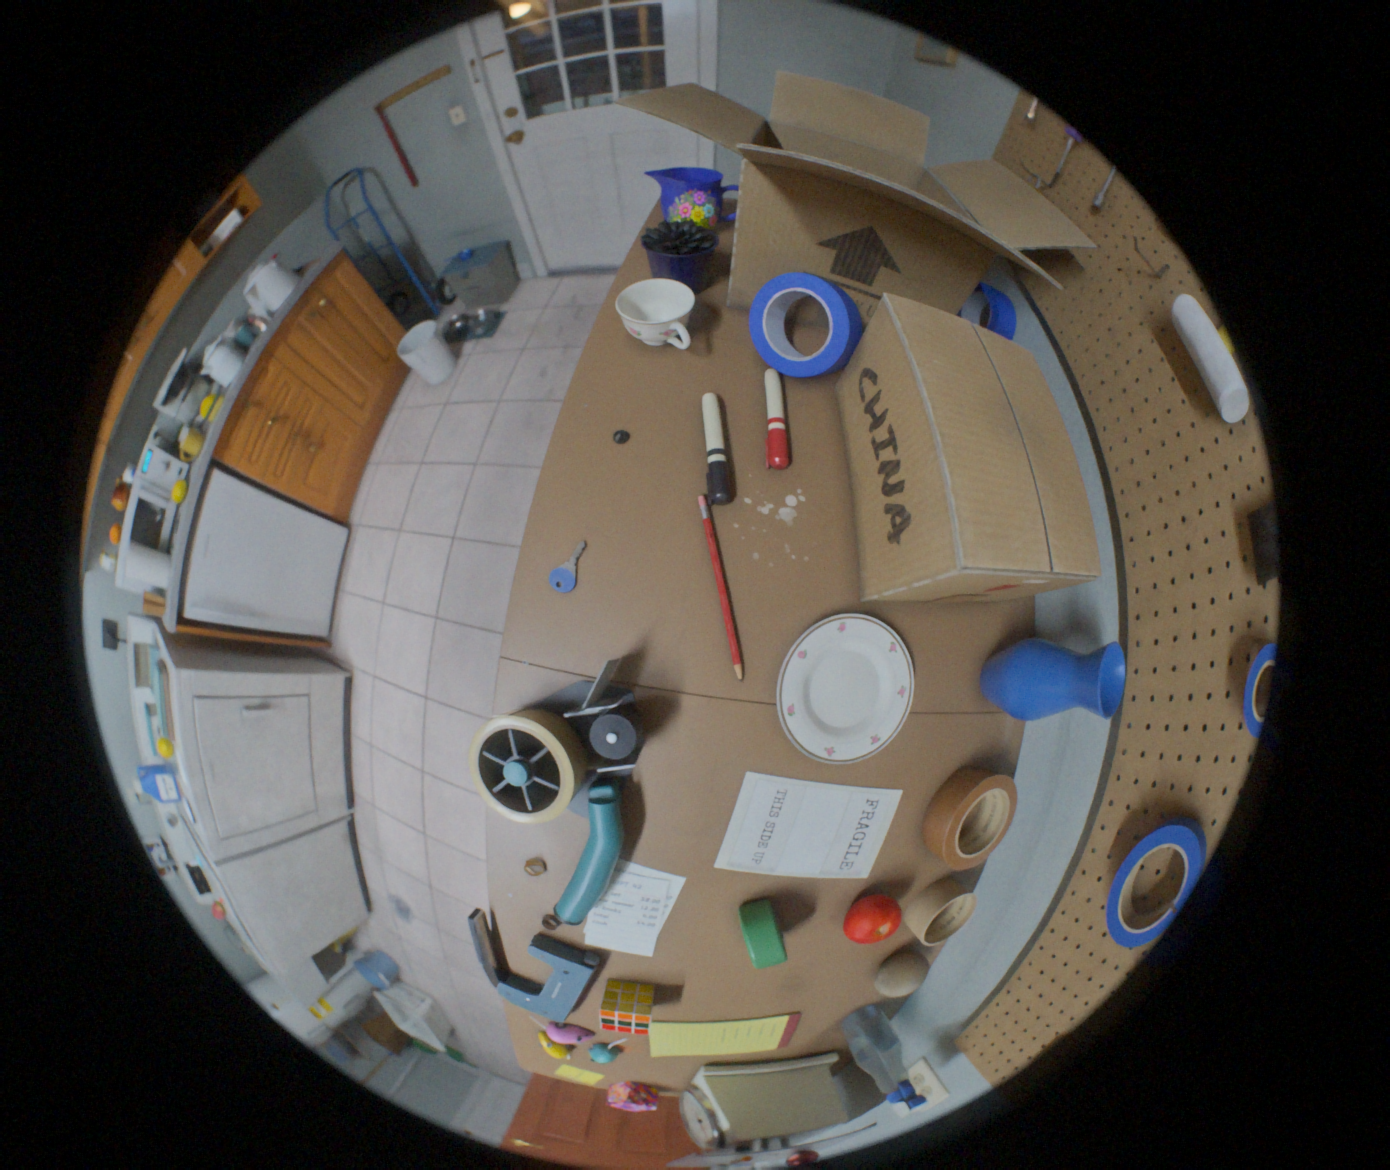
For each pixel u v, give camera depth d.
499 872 0.288
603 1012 0.201
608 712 0.280
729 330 0.396
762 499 0.355
